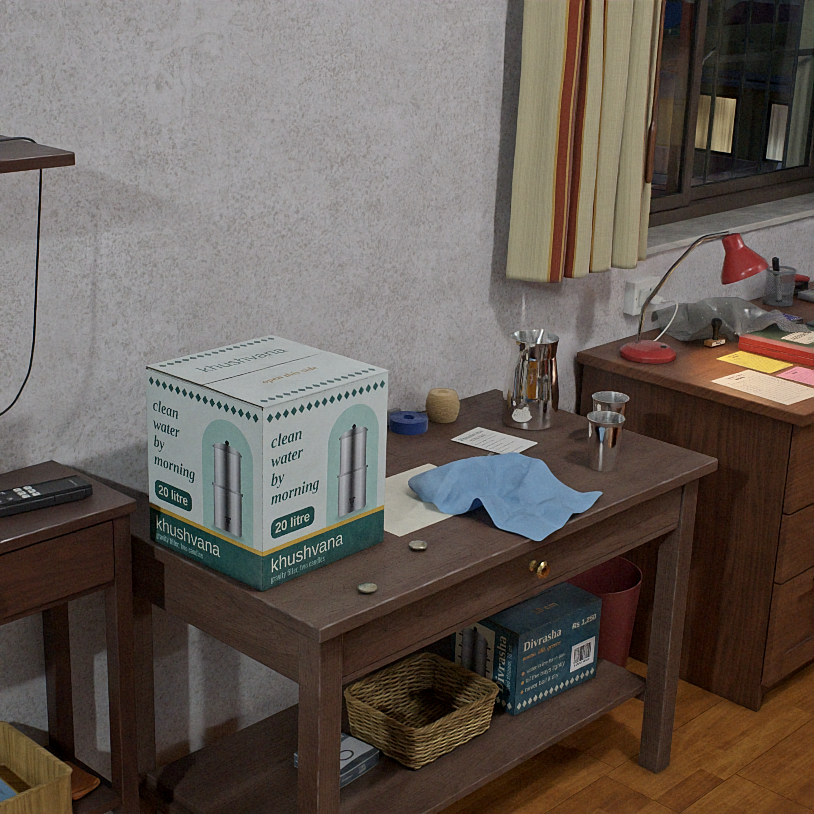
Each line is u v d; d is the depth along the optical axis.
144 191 2.526
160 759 2.892
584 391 3.583
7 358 2.409
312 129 2.771
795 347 3.537
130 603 2.407
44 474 2.441
